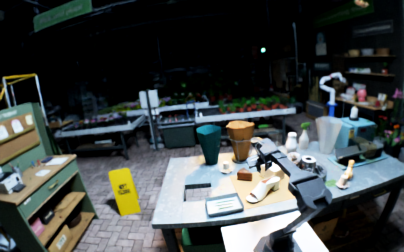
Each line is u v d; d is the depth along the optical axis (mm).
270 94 7947
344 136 1295
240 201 984
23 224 1017
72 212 1912
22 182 1225
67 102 15038
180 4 9164
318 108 4840
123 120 4033
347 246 1268
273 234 596
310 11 4522
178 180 1301
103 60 10770
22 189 1112
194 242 1592
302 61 5631
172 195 1133
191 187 1244
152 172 3214
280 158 602
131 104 6346
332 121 1446
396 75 2277
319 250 611
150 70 21119
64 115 11992
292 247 592
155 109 4082
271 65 8434
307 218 452
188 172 1398
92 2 7655
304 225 767
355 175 1016
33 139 1634
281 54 7148
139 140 4965
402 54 2055
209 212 949
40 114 1679
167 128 3989
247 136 1382
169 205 1039
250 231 802
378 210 1525
